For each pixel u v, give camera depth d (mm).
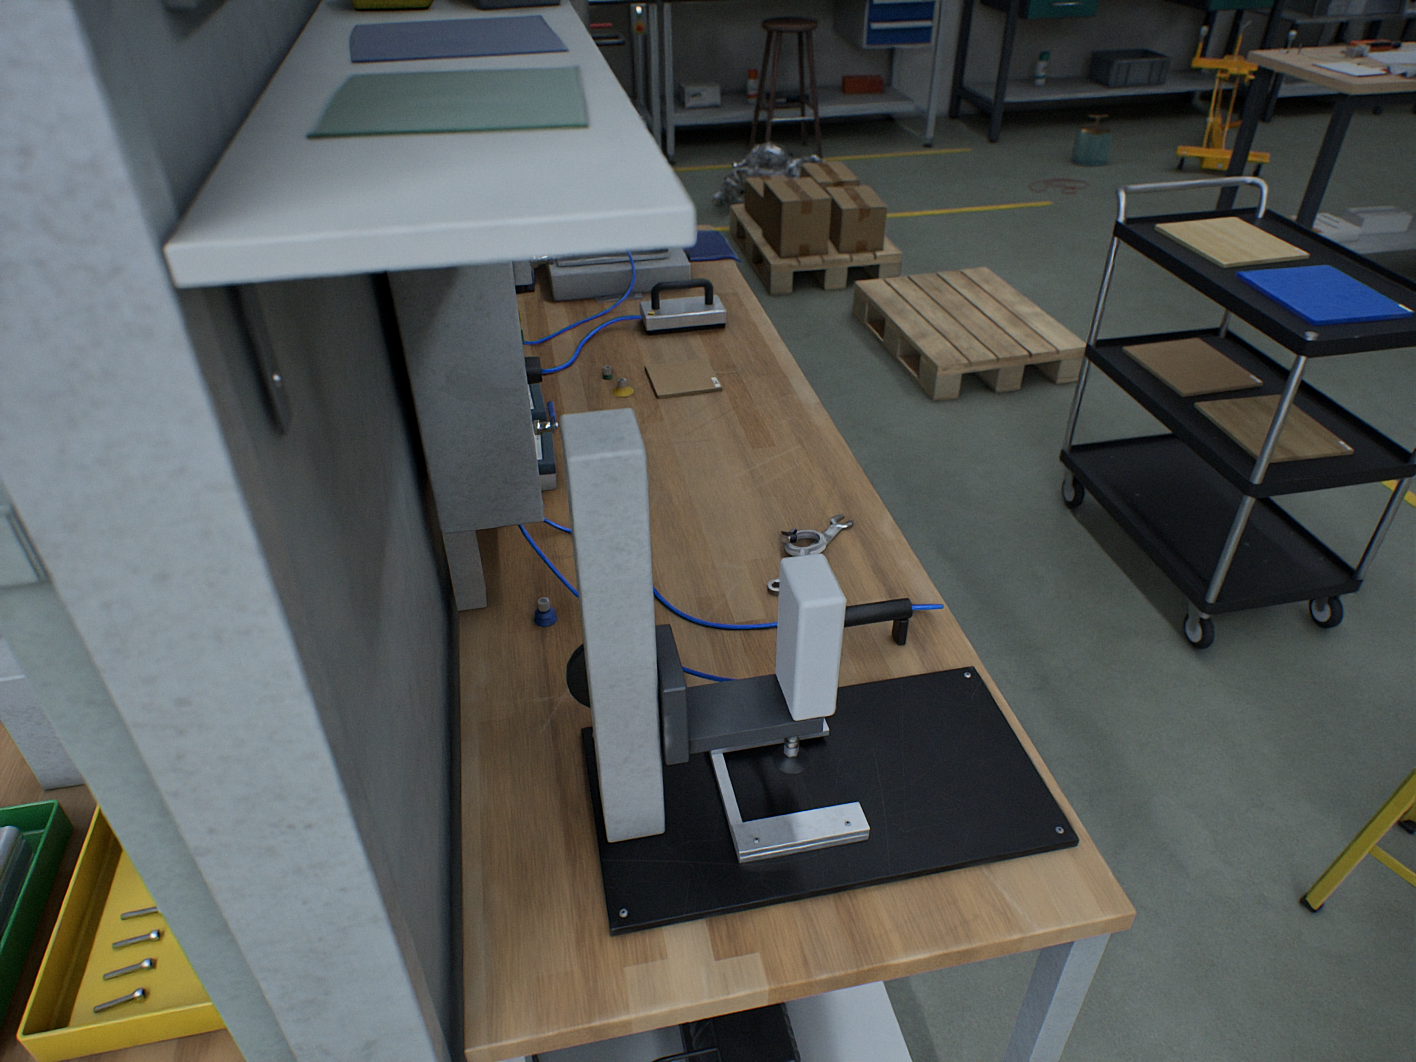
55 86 363
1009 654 2548
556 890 981
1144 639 2590
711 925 950
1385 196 5440
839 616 888
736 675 1221
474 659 1246
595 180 468
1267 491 2249
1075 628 2626
